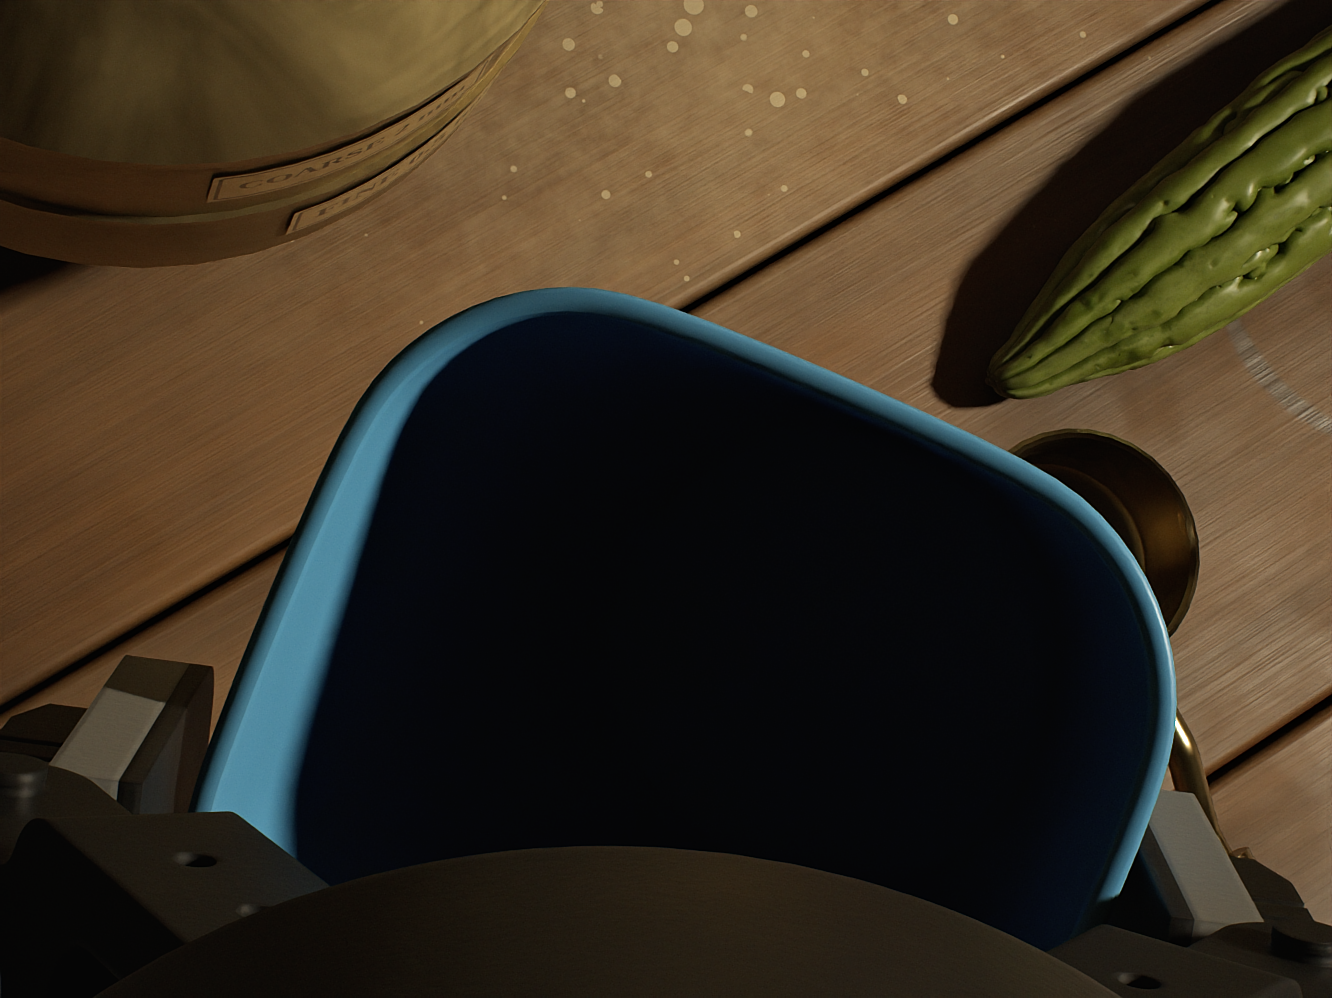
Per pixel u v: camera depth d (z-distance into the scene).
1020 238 0.660
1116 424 0.658
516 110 0.642
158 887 0.184
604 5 0.649
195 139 0.502
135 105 0.500
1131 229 0.636
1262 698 0.655
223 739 0.242
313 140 0.506
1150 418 0.660
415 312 0.632
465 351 0.242
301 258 0.629
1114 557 0.231
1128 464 0.637
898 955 0.126
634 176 0.645
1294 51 0.679
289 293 0.628
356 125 0.508
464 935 0.124
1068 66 0.668
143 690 0.247
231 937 0.133
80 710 0.254
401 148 0.551
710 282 0.645
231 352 0.623
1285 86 0.645
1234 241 0.632
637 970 0.120
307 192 0.547
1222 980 0.194
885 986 0.122
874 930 0.129
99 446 0.616
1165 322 0.637
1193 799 0.256
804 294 0.649
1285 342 0.668
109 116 0.499
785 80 0.655
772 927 0.126
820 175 0.653
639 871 0.131
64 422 0.615
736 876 0.132
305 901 0.134
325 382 0.626
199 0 0.502
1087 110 0.667
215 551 0.617
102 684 0.609
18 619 0.608
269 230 0.567
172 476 0.618
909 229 0.655
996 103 0.663
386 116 0.509
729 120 0.651
